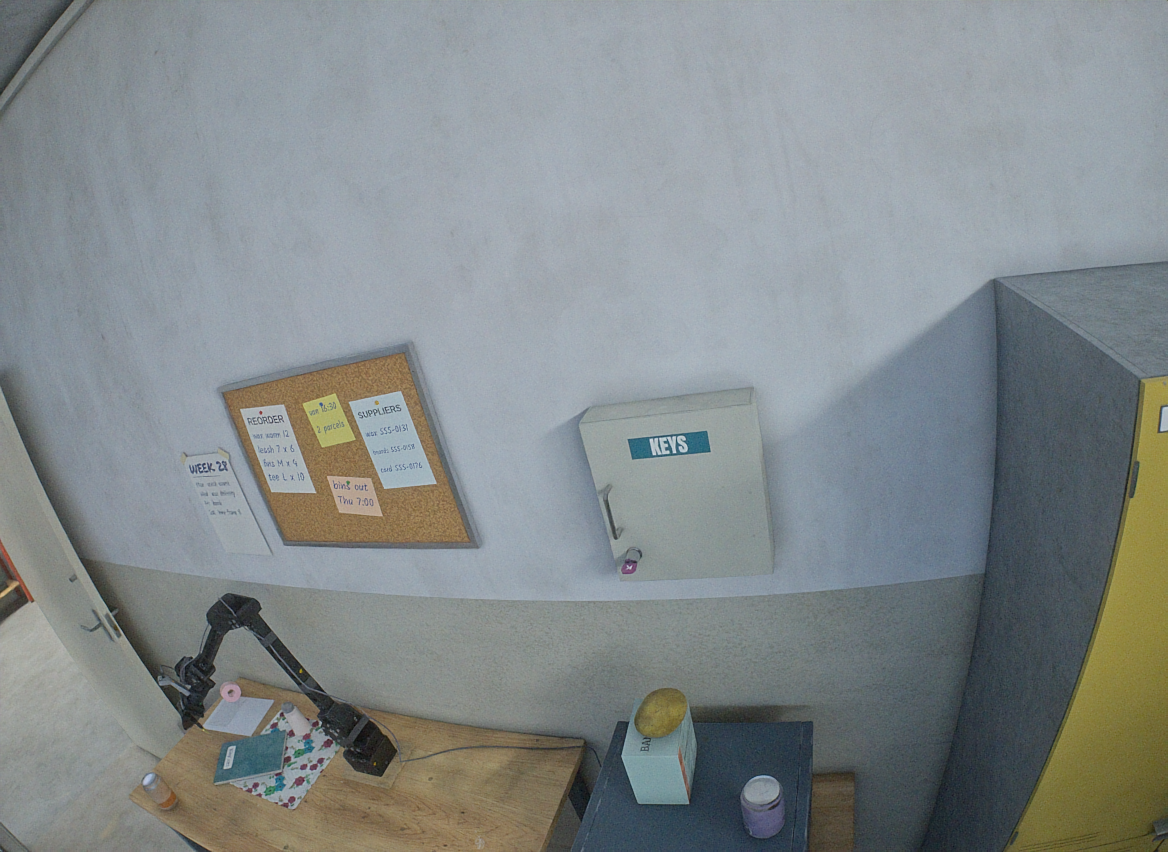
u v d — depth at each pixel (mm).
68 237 1269
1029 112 617
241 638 1698
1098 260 655
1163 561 397
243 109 966
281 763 1394
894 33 641
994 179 673
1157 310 467
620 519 983
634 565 966
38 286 1402
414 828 1167
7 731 2577
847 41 667
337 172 965
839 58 681
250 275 1109
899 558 937
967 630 946
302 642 1569
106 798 2086
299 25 870
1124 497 403
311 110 931
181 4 908
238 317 1161
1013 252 701
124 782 2200
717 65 735
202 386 1281
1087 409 473
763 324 863
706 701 1192
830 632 1034
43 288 1395
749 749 963
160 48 962
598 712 1301
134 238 1181
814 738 1155
